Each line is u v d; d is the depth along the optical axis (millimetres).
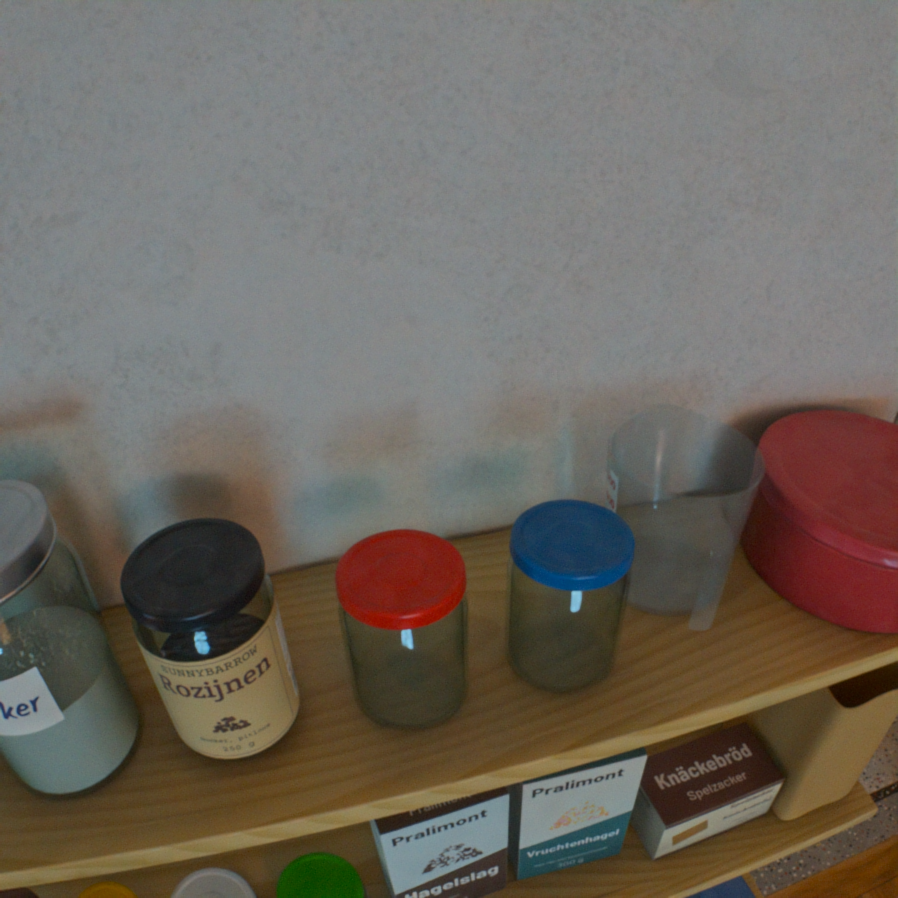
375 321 443
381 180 387
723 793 694
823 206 506
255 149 346
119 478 433
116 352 383
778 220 502
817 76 433
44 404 379
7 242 311
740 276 522
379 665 474
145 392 407
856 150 482
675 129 430
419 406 495
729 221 489
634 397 559
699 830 705
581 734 451
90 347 373
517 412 528
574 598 536
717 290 523
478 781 424
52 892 586
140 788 383
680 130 431
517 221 436
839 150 478
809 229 516
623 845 720
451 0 331
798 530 518
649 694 478
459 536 580
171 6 274
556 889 678
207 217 359
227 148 339
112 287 358
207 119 323
